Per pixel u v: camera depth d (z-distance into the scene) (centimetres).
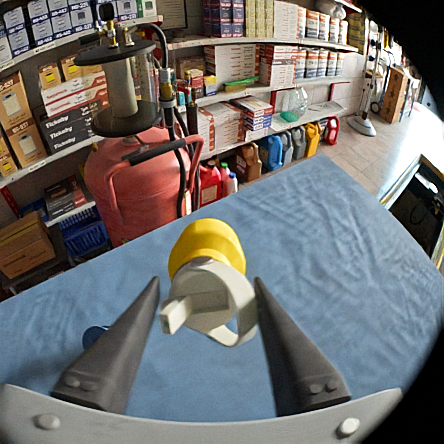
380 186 175.6
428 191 176.8
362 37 148.4
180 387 32.8
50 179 140.7
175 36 109.7
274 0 96.9
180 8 103.7
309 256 45.1
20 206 139.8
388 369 27.3
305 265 43.9
